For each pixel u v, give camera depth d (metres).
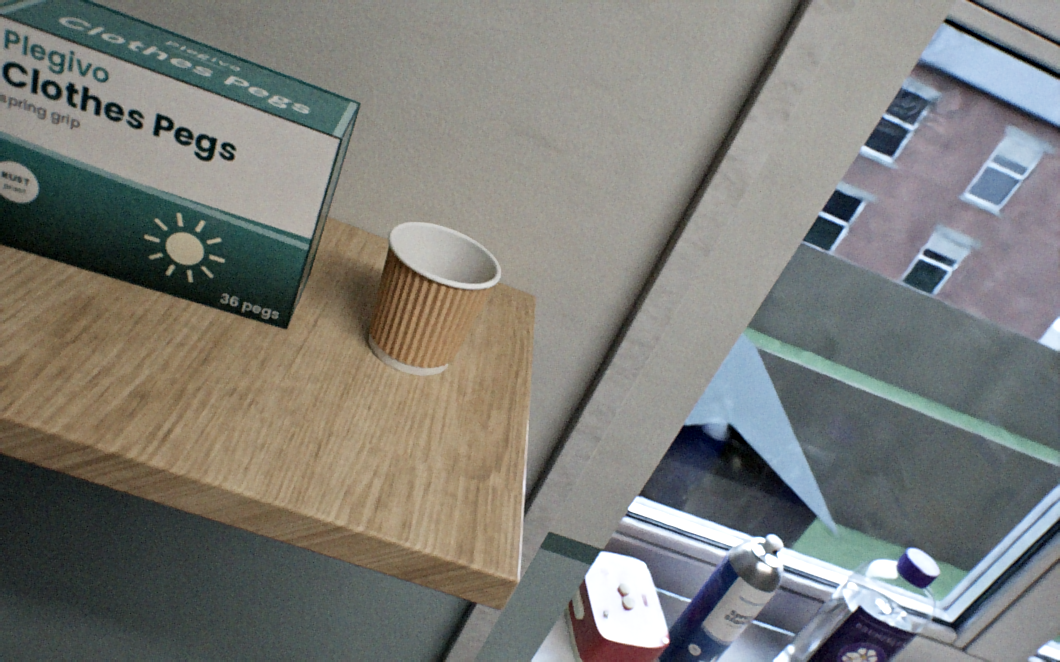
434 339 0.387
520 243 0.521
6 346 0.308
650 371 0.568
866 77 0.459
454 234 0.416
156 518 0.661
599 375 0.561
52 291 0.346
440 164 0.496
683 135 0.481
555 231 0.516
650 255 0.522
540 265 0.529
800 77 0.445
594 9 0.446
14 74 0.320
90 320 0.340
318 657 0.743
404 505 0.322
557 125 0.481
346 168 0.500
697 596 0.781
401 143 0.490
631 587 0.815
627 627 0.766
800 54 0.439
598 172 0.494
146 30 0.357
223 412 0.325
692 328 0.548
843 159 0.484
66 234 0.358
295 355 0.377
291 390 0.354
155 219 0.356
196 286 0.376
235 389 0.340
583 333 0.554
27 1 0.330
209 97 0.329
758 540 0.750
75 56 0.317
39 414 0.287
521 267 0.530
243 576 0.692
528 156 0.491
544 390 0.580
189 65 0.341
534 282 0.535
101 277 0.368
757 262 0.521
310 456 0.324
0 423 0.282
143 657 0.754
